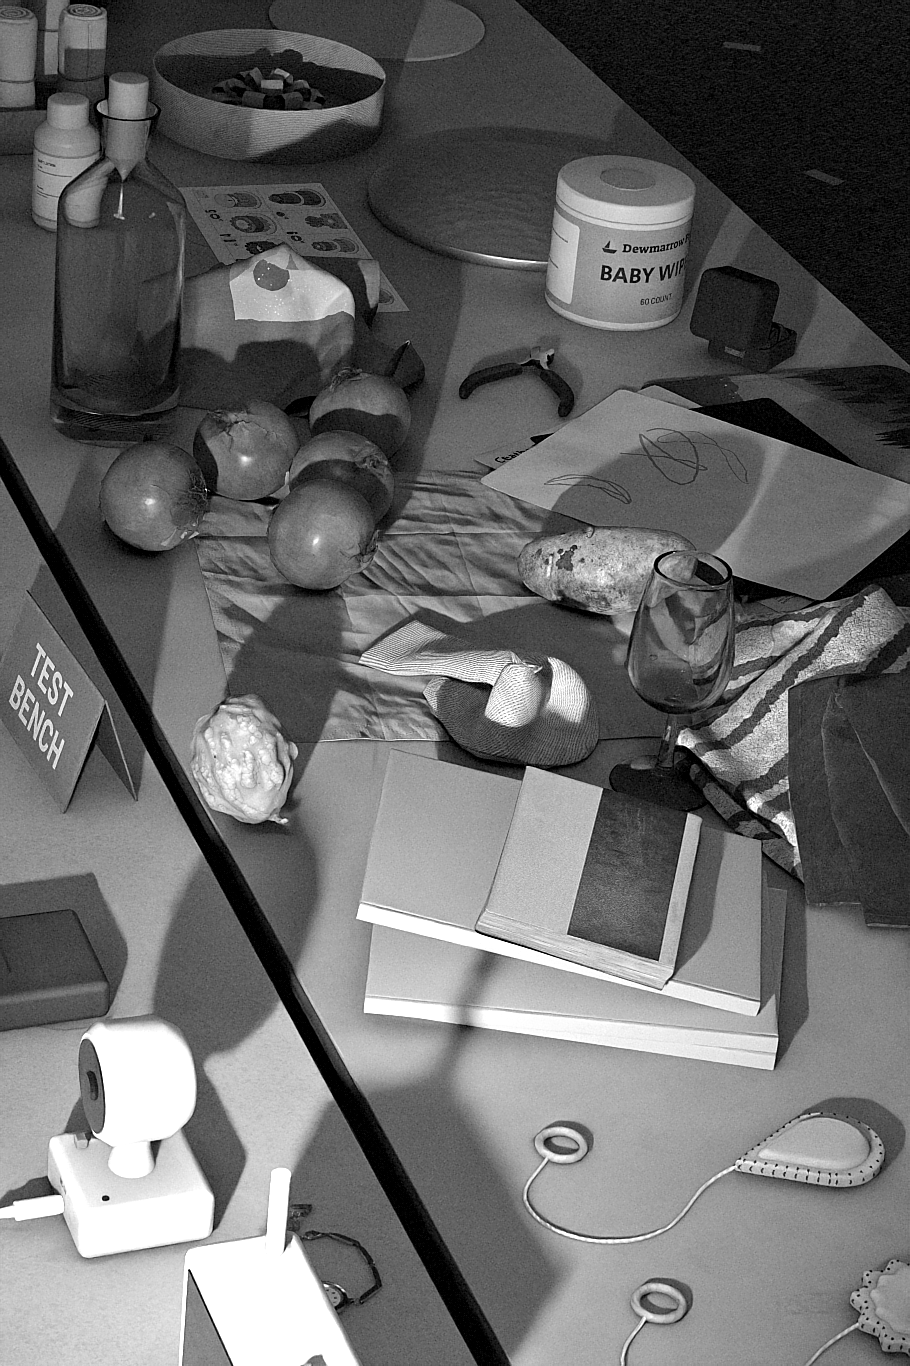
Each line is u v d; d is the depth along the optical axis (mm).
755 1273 1705
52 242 2757
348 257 2785
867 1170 1767
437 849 1917
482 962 1888
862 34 5697
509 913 1848
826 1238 1734
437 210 2866
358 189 2917
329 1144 1764
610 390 2607
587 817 1952
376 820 1929
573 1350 1642
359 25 3276
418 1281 1676
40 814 2013
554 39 3301
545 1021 1851
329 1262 1682
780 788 2077
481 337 2671
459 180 2930
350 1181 1739
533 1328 1653
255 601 2260
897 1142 1810
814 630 2166
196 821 2047
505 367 2602
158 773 2065
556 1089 1823
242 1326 1483
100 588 2260
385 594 2282
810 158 5165
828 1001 1919
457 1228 1714
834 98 5409
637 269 2677
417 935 1906
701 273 2825
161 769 2111
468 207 2878
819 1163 1765
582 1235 1718
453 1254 1696
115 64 3130
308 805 2049
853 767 2051
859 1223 1747
